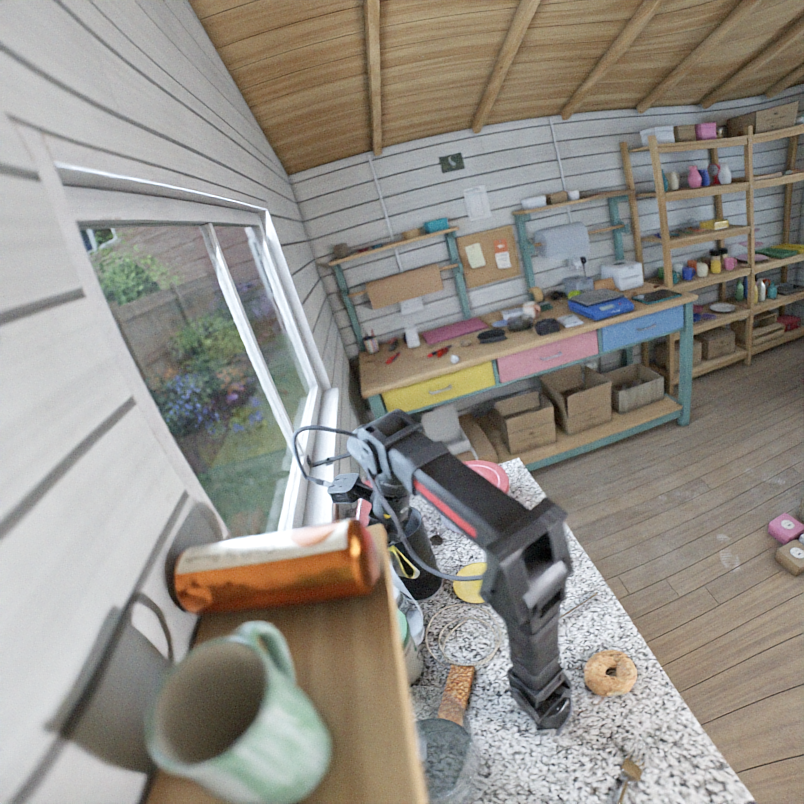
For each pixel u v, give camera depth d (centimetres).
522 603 35.7
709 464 201.5
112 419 32.9
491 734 53.3
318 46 118.5
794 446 186.2
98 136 36.4
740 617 122.6
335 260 228.3
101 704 20.1
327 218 230.3
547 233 249.8
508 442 239.9
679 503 186.0
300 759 17.5
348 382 226.6
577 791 42.2
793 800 82.2
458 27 124.5
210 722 20.6
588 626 65.9
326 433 127.4
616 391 242.9
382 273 248.0
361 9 105.1
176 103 62.9
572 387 266.1
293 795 17.5
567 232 250.9
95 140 35.7
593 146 228.6
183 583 31.4
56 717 17.4
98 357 32.3
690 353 216.7
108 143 38.4
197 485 44.1
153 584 30.6
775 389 236.6
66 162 30.5
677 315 206.0
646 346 288.4
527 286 261.4
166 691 18.4
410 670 63.9
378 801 17.8
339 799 18.2
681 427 238.4
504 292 262.7
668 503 188.8
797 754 87.5
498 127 219.1
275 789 16.3
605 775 42.9
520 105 200.1
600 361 293.1
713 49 152.9
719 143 201.7
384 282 233.9
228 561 31.8
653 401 245.6
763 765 87.3
